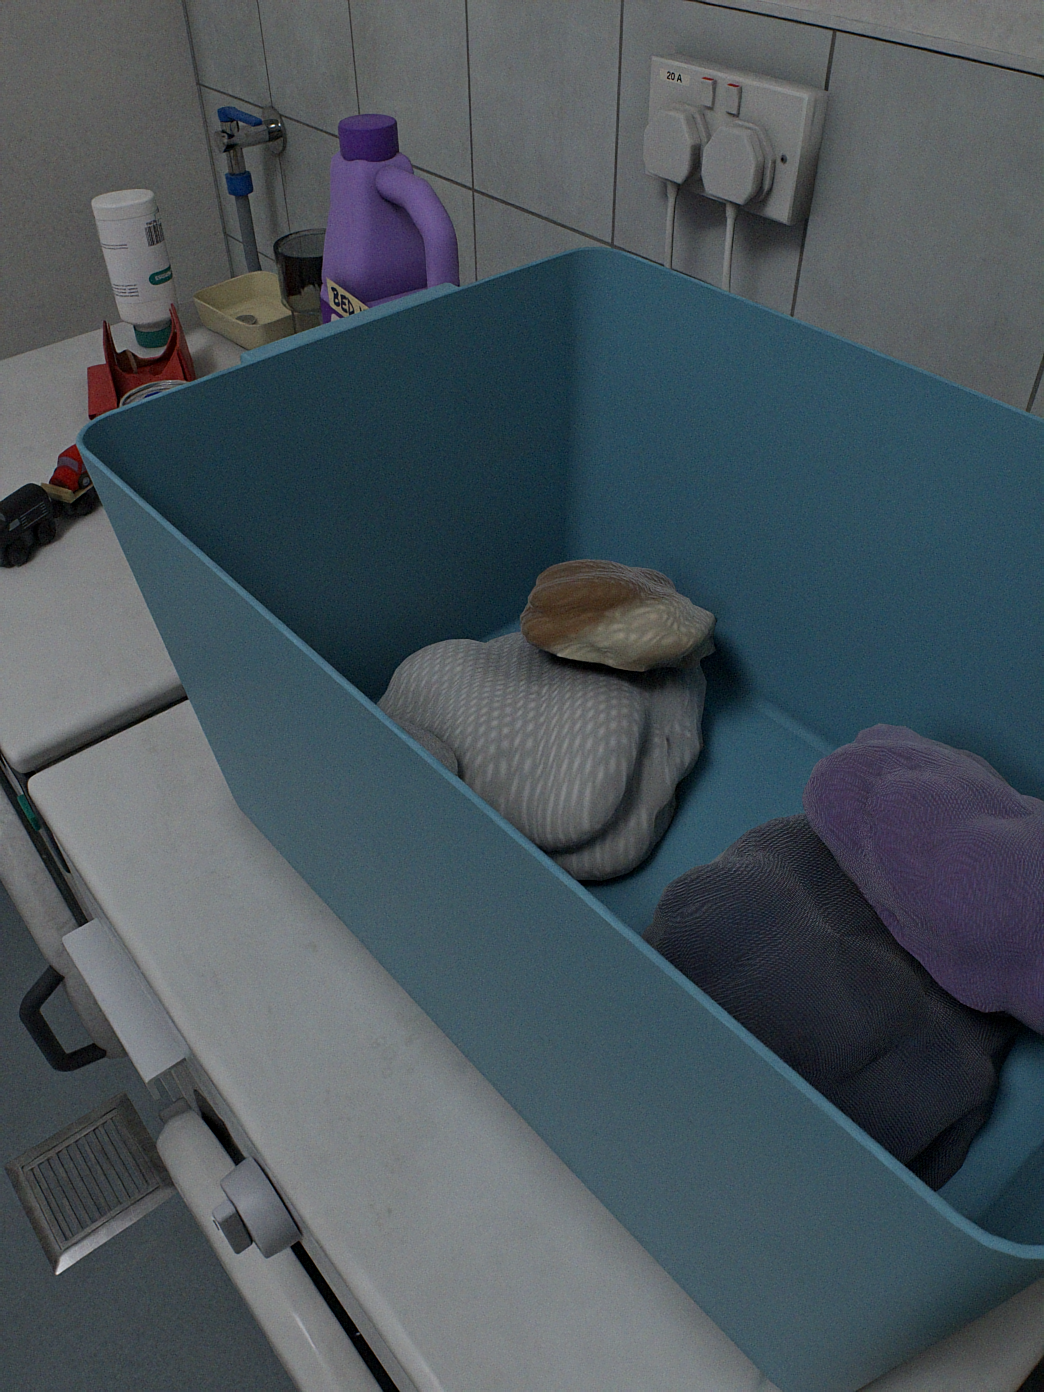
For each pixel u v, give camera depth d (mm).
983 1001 463
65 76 1279
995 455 516
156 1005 621
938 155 657
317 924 589
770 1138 285
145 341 1119
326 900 585
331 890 560
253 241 1329
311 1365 585
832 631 640
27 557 842
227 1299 1217
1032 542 520
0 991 1519
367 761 386
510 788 587
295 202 1317
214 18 1271
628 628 615
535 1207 476
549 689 624
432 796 350
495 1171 488
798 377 586
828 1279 308
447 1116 508
